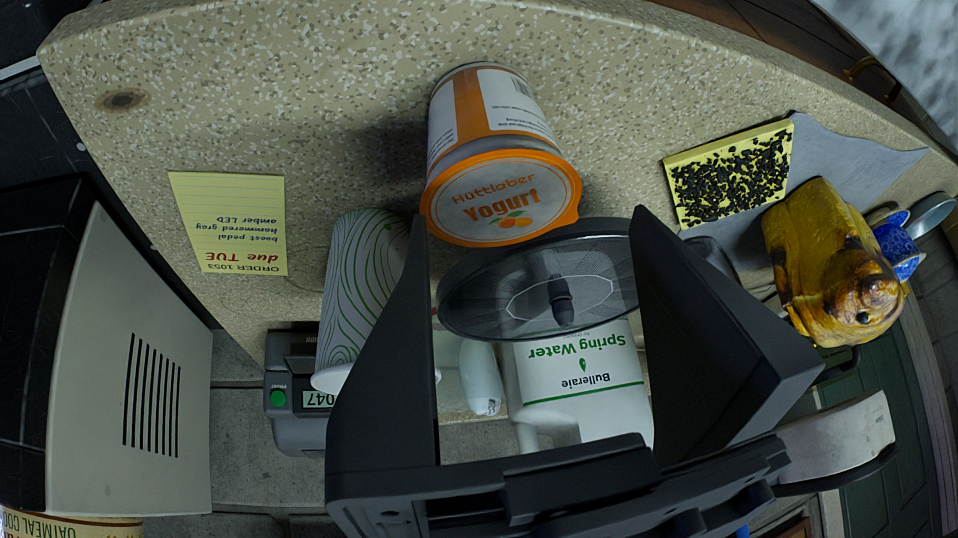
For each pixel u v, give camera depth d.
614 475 0.070
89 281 0.253
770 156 0.256
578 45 0.185
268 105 0.188
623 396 0.423
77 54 0.121
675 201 0.307
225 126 0.192
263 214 0.262
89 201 0.250
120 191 0.210
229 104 0.181
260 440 0.581
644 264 0.139
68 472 0.187
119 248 0.303
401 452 0.071
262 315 0.405
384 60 0.180
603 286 0.272
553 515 0.067
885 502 0.762
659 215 0.339
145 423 0.321
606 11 0.173
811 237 0.301
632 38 0.183
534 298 0.273
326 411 0.407
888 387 0.948
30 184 0.233
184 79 0.159
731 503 0.076
